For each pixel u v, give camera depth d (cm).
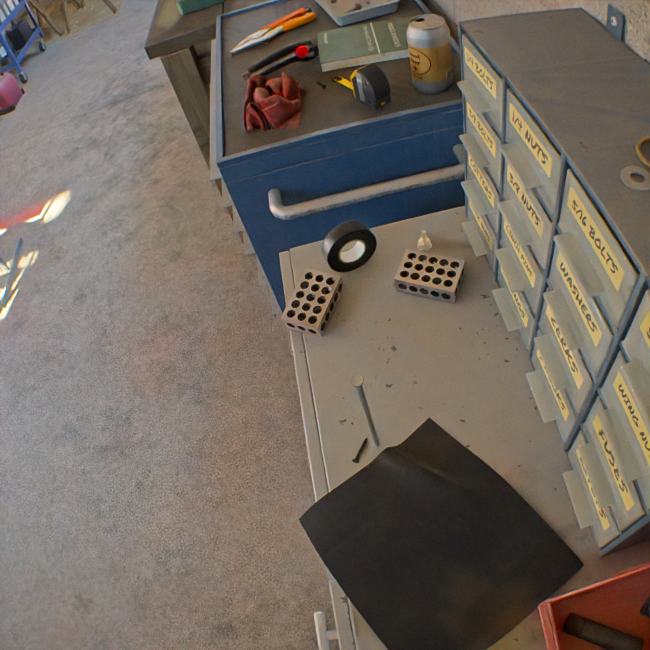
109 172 260.4
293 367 173.0
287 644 125.3
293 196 88.6
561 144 37.0
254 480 153.7
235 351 181.0
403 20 95.7
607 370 38.7
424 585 48.5
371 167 86.2
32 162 289.6
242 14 116.7
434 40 73.1
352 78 80.9
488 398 58.5
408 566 49.9
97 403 180.1
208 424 167.2
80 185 260.2
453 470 54.5
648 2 37.8
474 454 55.1
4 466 172.4
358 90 81.8
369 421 51.8
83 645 131.8
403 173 88.1
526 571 47.1
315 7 110.9
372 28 95.7
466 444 56.1
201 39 134.7
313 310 66.6
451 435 57.0
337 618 48.6
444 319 65.4
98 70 346.0
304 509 146.0
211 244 212.7
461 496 52.3
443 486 52.9
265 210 90.1
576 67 42.5
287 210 83.2
